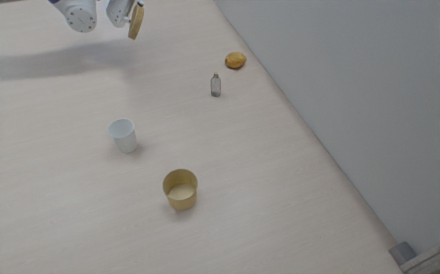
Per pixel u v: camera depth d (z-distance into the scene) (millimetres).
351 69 729
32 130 983
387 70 626
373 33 635
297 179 860
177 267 699
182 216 784
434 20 504
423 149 594
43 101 1076
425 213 632
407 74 583
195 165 892
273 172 876
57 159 905
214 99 1085
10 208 798
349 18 689
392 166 686
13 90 1116
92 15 980
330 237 747
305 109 989
